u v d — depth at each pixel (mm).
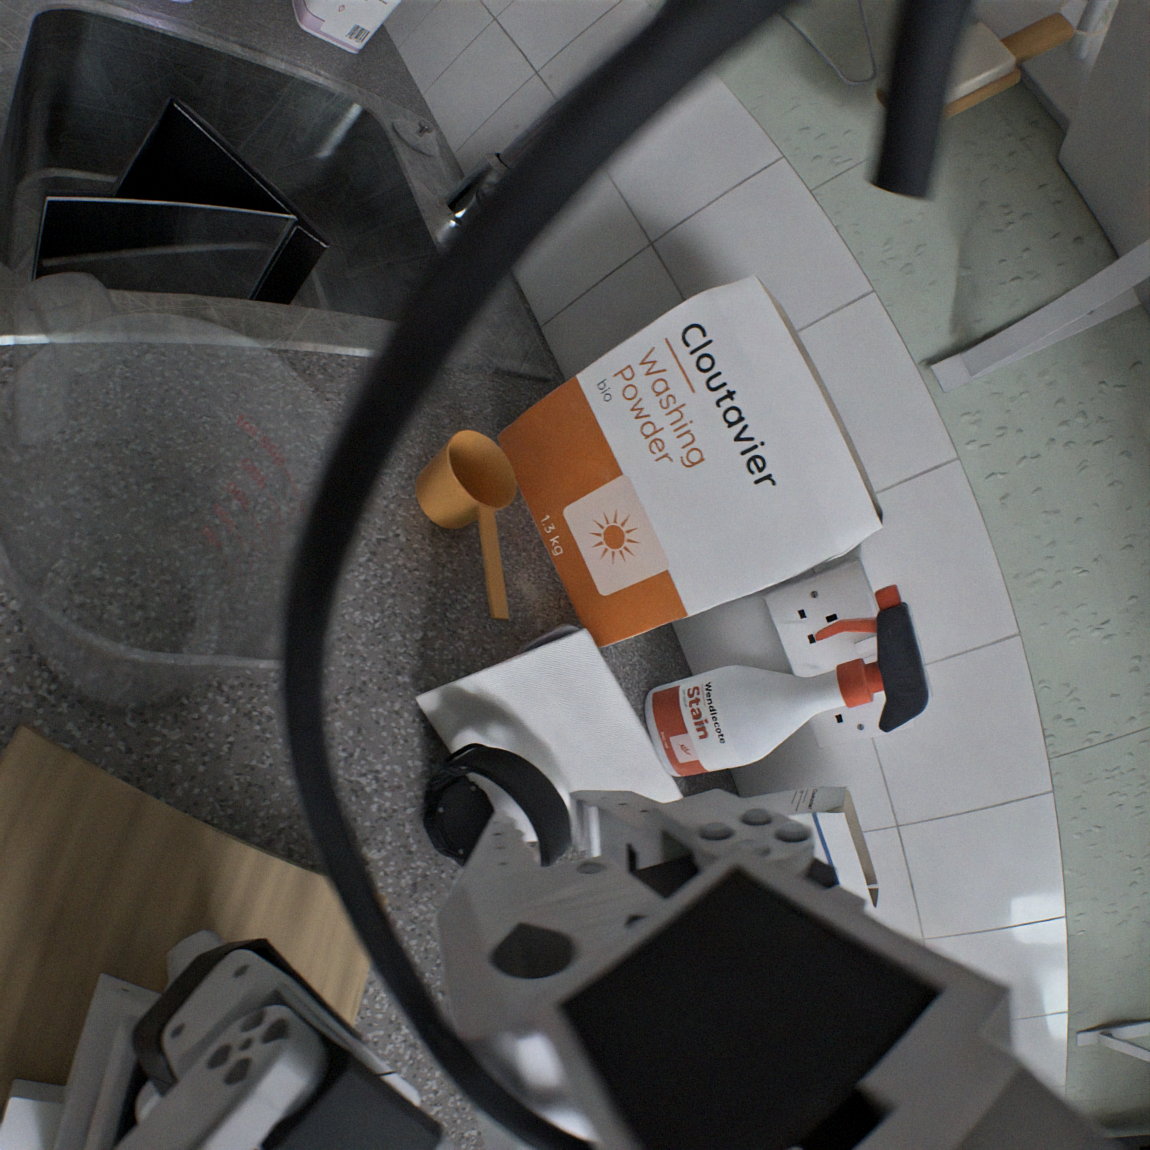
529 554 400
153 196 342
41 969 106
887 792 432
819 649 418
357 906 52
